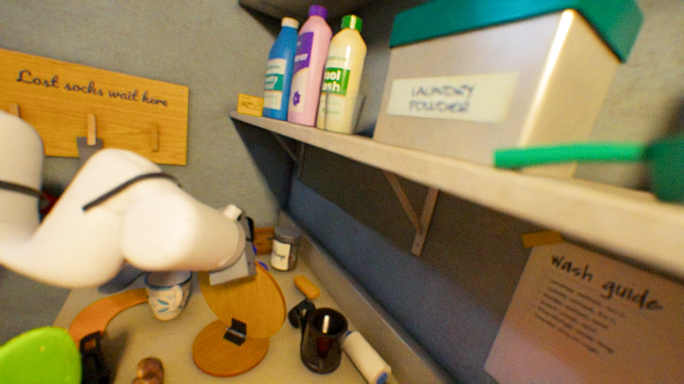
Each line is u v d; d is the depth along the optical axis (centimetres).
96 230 24.2
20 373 23.9
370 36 69.3
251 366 50.6
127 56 77.1
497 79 21.8
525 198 14.1
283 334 60.6
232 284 52.4
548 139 21.9
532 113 19.9
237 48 89.8
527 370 36.9
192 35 82.9
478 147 23.1
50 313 87.4
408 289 56.1
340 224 79.7
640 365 28.1
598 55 21.8
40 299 84.9
